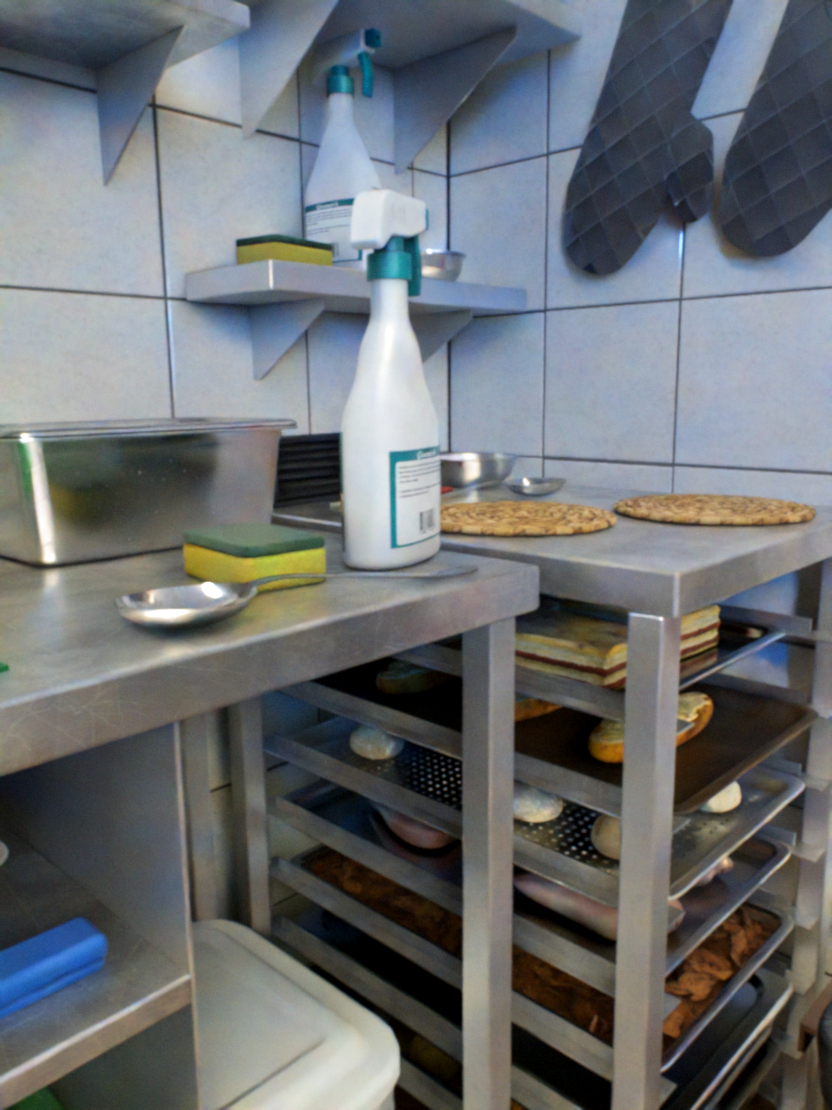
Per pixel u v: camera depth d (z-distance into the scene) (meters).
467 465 1.125
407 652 0.898
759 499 0.966
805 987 1.011
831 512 0.909
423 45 1.101
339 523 0.876
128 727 0.426
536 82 1.163
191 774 0.999
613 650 0.805
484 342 1.284
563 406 1.205
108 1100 0.606
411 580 0.609
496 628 0.653
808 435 0.987
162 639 0.471
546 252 1.191
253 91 1.005
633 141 1.041
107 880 0.555
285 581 0.584
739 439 1.043
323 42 1.088
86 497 0.662
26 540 0.650
